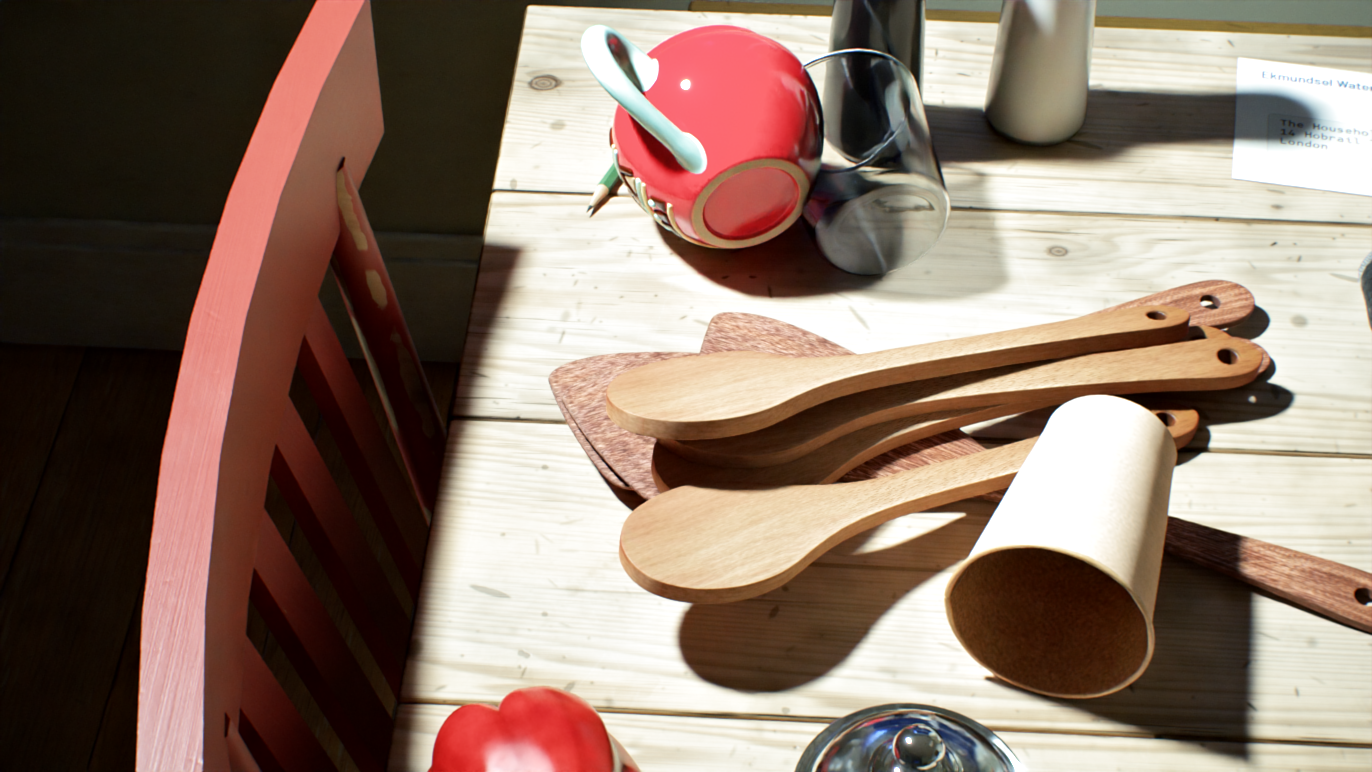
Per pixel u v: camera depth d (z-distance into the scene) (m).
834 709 0.972
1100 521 0.936
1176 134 1.252
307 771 0.971
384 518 1.134
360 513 2.067
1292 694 0.978
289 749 0.956
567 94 1.275
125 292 2.166
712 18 1.327
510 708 0.874
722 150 1.109
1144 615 0.923
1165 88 1.282
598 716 0.882
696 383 1.019
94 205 2.116
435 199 2.087
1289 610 1.012
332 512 1.059
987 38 1.315
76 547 2.036
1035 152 1.241
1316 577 1.014
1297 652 0.995
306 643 1.001
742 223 1.146
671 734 0.962
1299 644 0.998
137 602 1.996
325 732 1.892
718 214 1.136
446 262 2.121
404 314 2.165
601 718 0.884
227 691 0.864
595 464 1.052
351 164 1.101
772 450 1.023
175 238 2.122
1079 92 1.227
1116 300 1.156
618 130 1.146
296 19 1.956
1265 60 1.301
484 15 1.941
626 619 1.007
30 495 2.080
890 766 0.831
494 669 0.987
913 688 0.980
